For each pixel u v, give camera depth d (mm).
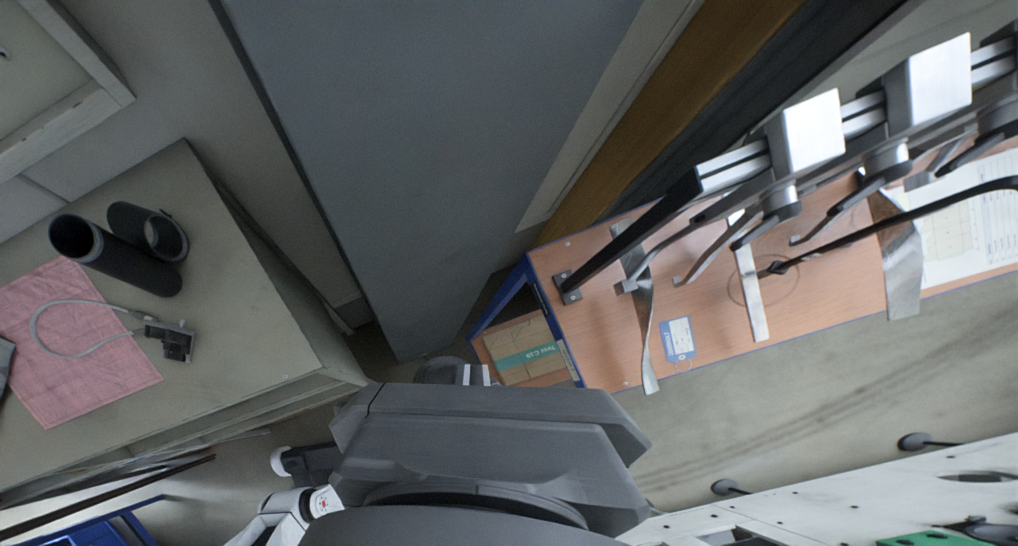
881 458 1215
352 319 1180
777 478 1274
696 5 411
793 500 1026
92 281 414
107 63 263
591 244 470
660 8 399
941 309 1073
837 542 818
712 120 489
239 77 324
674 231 455
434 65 173
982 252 426
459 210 322
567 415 87
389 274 416
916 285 407
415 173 250
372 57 160
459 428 89
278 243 604
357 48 154
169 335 382
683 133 510
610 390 521
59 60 252
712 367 1192
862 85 485
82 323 430
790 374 1171
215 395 439
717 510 1103
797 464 1252
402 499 69
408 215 302
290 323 402
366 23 145
